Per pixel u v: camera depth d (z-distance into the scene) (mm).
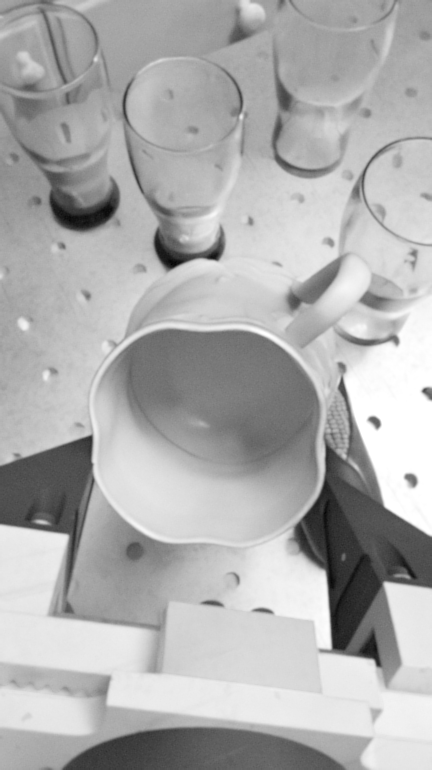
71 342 516
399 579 152
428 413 502
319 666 114
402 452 491
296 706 107
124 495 190
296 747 106
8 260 539
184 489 214
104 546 465
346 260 173
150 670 117
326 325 171
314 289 200
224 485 221
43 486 162
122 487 191
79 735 107
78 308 526
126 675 105
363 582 161
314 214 559
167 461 226
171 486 212
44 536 137
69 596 453
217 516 196
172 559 463
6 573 128
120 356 177
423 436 495
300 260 544
